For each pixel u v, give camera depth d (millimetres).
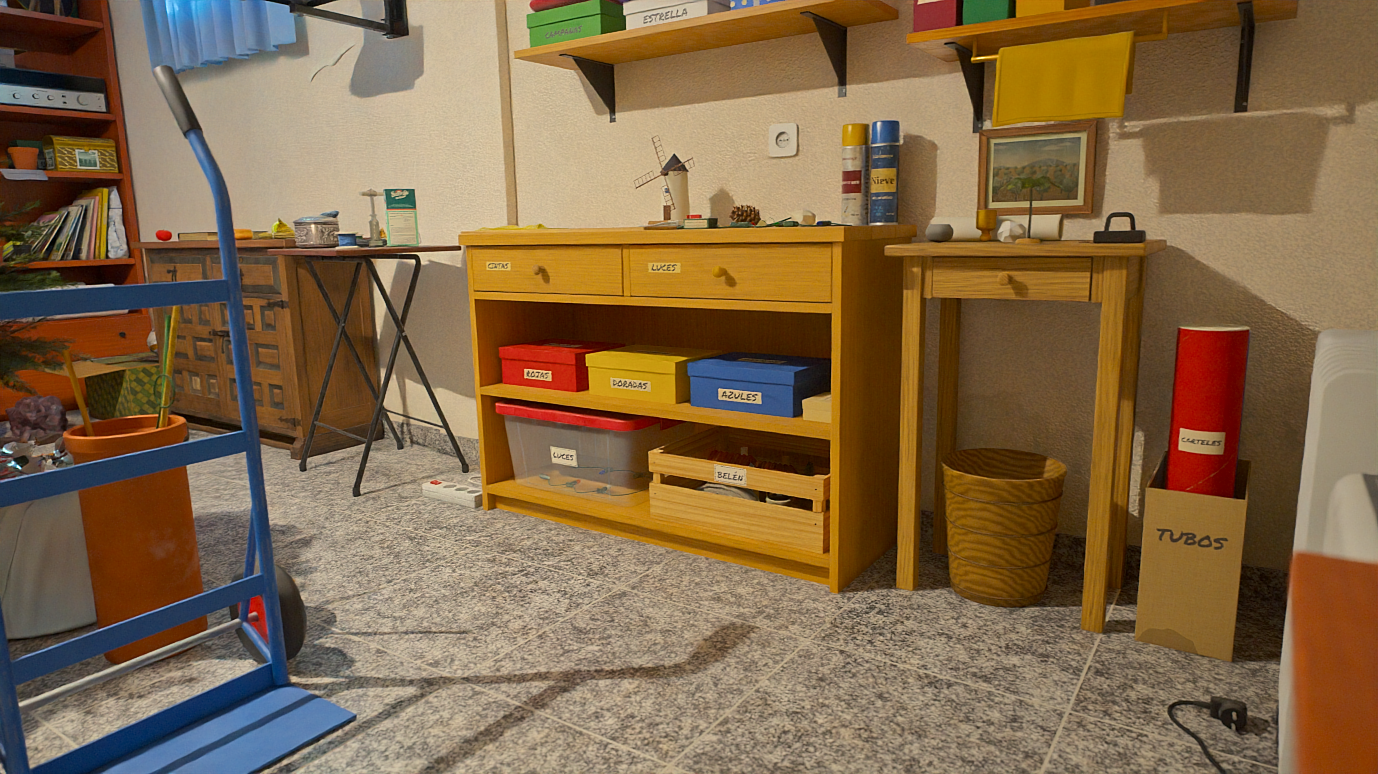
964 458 1913
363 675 1549
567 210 2650
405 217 2628
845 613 1754
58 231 4059
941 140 1981
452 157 2834
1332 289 1619
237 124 3591
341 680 1533
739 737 1336
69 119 4018
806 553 1880
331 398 3142
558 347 2372
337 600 1869
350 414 3209
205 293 1353
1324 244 1615
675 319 2461
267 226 3586
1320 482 997
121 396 3648
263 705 1444
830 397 1906
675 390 2088
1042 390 1944
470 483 2719
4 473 1814
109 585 1569
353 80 3124
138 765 1287
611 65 2456
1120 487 1806
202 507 2536
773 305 1822
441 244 2932
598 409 2296
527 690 1486
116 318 4125
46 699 1298
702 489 2194
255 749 1318
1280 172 1635
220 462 3040
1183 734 1319
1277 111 1623
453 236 2892
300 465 2891
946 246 1661
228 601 1417
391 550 2158
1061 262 1580
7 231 1642
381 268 3207
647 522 2117
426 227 2961
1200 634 1550
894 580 1910
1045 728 1342
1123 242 1518
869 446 1927
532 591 1894
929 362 2081
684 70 2336
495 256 2267
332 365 2927
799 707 1415
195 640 1477
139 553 1569
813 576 1908
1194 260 1737
